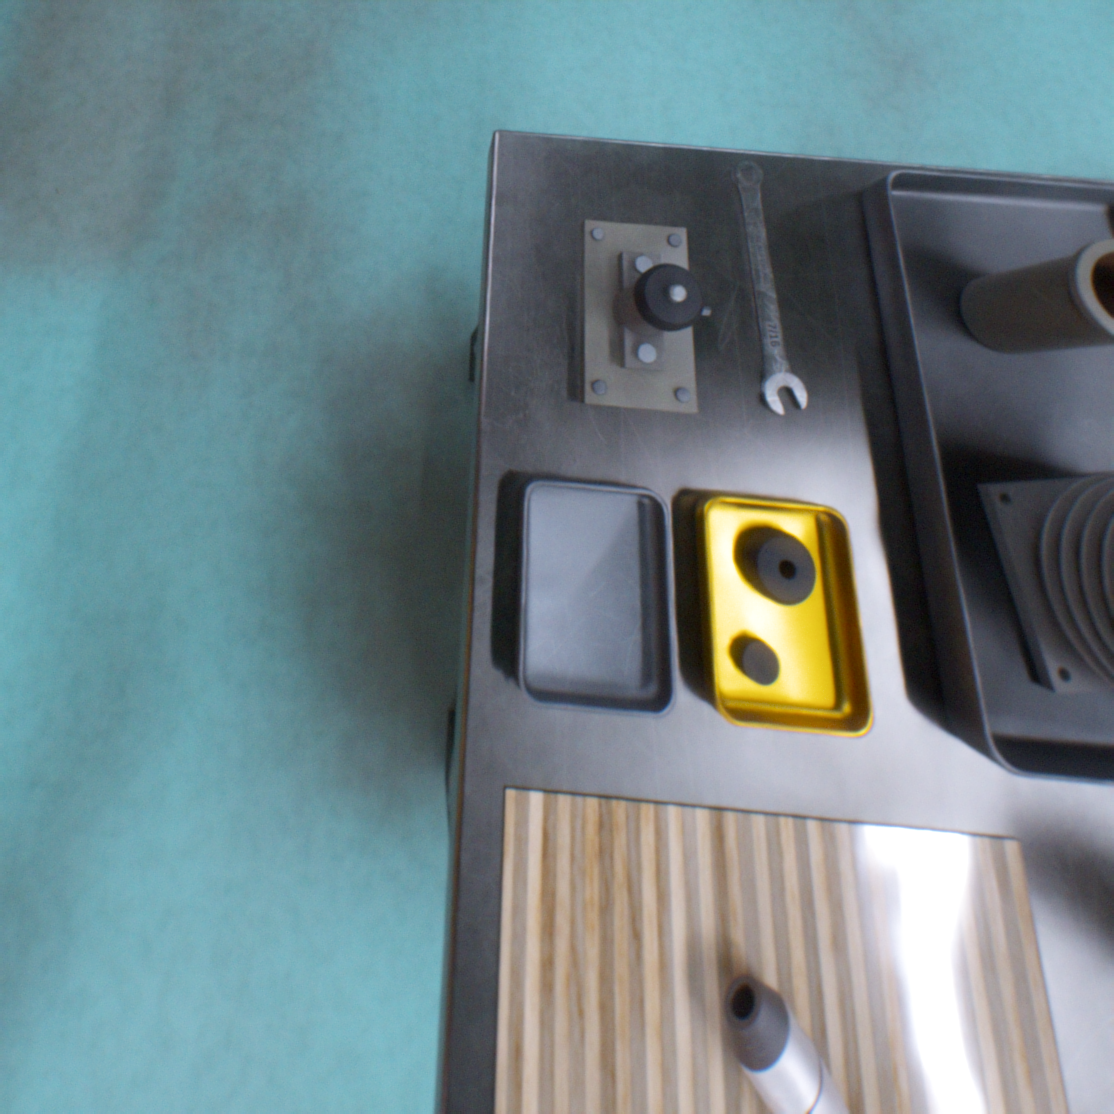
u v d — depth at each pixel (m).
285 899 0.953
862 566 0.371
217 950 0.932
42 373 1.212
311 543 1.117
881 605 0.364
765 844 0.325
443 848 0.975
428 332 1.247
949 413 0.398
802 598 0.352
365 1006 0.913
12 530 1.119
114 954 0.929
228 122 1.401
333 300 1.267
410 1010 0.912
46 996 0.913
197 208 1.331
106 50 1.461
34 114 1.402
